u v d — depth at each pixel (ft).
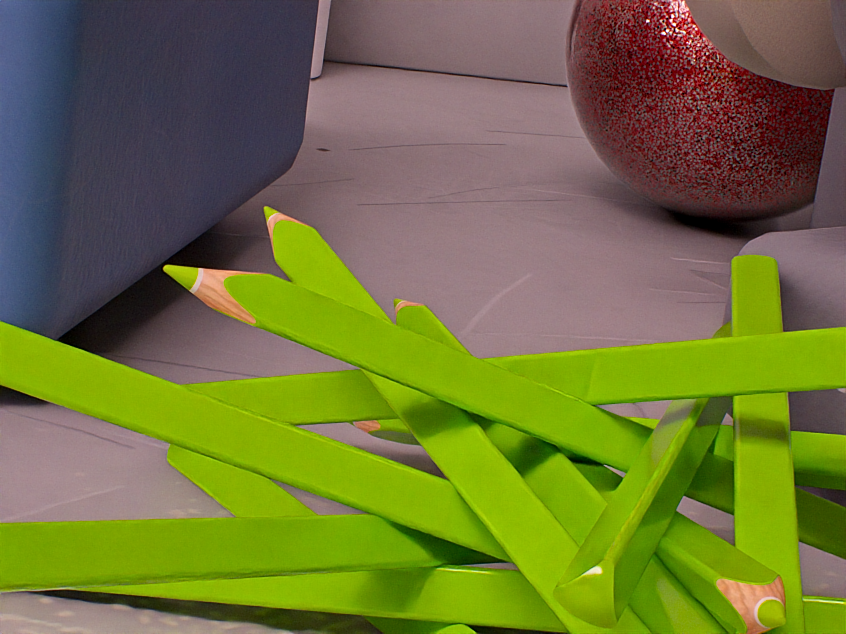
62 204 1.422
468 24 2.805
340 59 2.802
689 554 1.019
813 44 1.692
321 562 1.092
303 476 1.137
